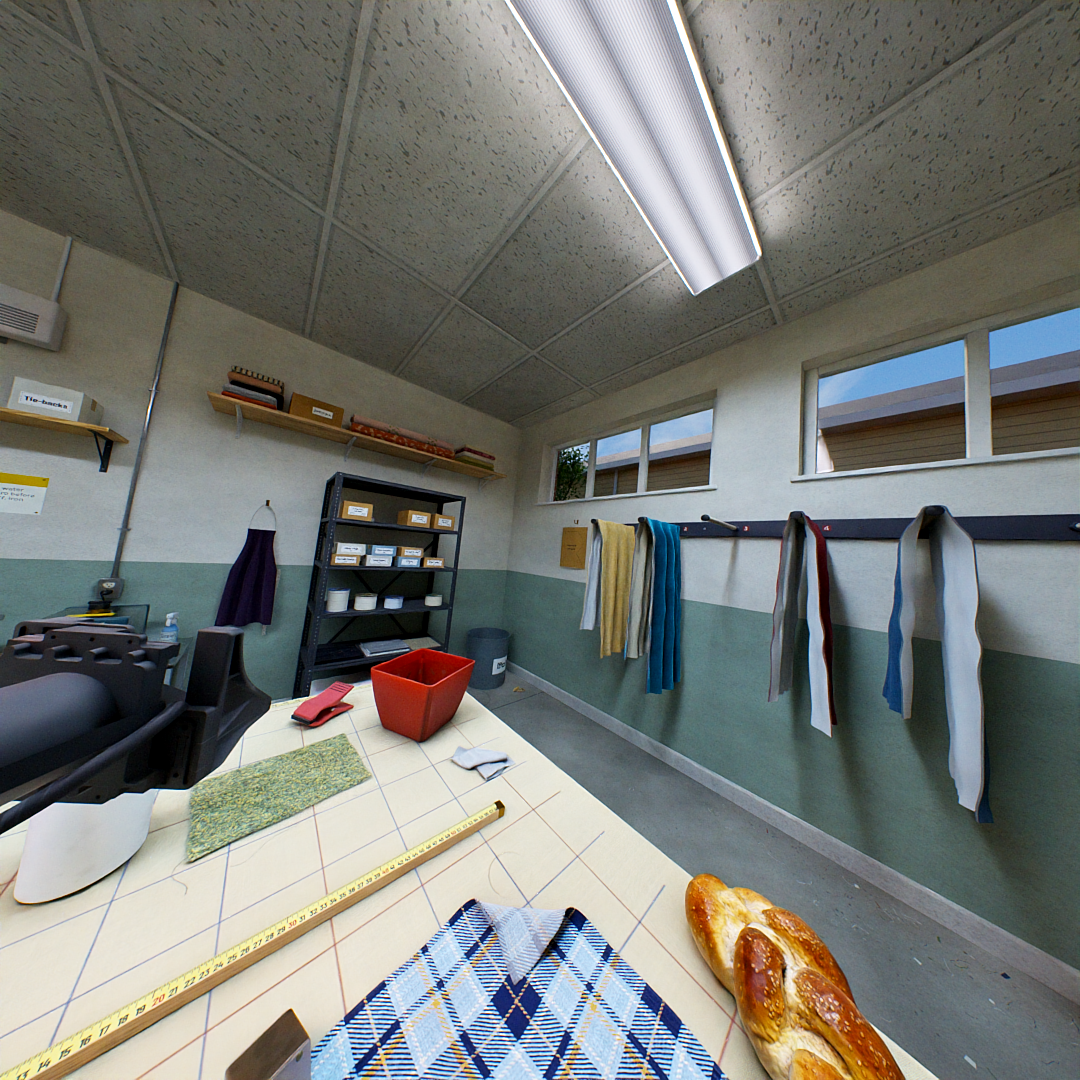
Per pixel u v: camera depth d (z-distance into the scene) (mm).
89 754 150
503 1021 293
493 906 372
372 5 784
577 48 785
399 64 879
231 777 552
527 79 888
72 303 1517
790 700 1471
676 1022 301
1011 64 798
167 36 861
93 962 311
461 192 1185
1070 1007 894
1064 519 1006
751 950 314
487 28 806
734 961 317
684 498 1979
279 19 818
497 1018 294
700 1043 289
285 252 1497
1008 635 1069
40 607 1462
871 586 1324
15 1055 254
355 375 2346
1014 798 1023
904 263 1320
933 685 1172
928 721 1170
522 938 351
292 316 1937
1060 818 963
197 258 1570
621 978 329
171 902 365
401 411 2575
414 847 439
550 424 3088
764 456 1680
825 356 1560
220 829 455
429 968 325
